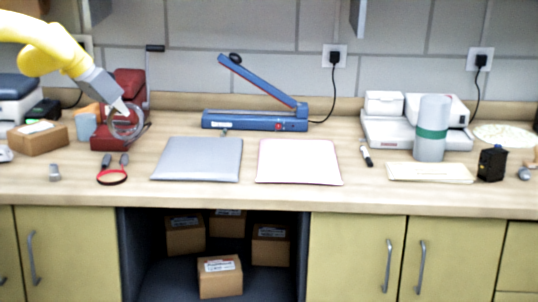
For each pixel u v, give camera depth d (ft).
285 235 6.505
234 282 5.981
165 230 6.672
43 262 5.438
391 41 6.805
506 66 6.921
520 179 5.642
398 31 6.760
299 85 7.020
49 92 7.006
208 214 7.527
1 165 5.582
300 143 6.147
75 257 5.417
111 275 5.495
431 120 5.720
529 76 6.968
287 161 5.722
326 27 6.744
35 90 6.592
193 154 5.808
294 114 6.620
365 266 5.443
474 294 5.550
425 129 5.779
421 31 6.760
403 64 6.916
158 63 6.928
